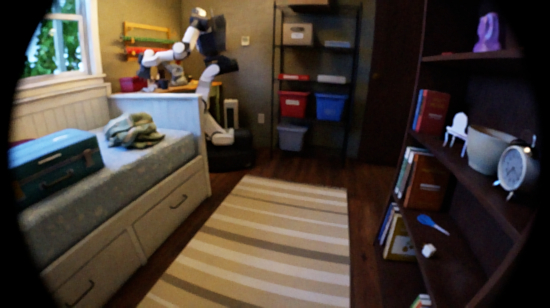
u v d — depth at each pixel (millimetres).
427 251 560
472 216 600
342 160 2237
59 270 494
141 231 896
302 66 2095
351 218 1350
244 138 1948
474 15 586
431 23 657
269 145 2533
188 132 1285
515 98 437
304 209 1433
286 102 1998
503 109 492
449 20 629
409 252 888
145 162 938
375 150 2103
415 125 798
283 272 955
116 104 1466
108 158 882
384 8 1583
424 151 813
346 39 1883
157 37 1931
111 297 717
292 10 1902
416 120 790
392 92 1852
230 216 1337
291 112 2031
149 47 1862
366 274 936
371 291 843
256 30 2066
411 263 892
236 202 1483
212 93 2283
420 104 761
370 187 1723
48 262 478
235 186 1694
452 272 494
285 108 2028
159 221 1022
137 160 897
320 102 1911
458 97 726
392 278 825
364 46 1862
